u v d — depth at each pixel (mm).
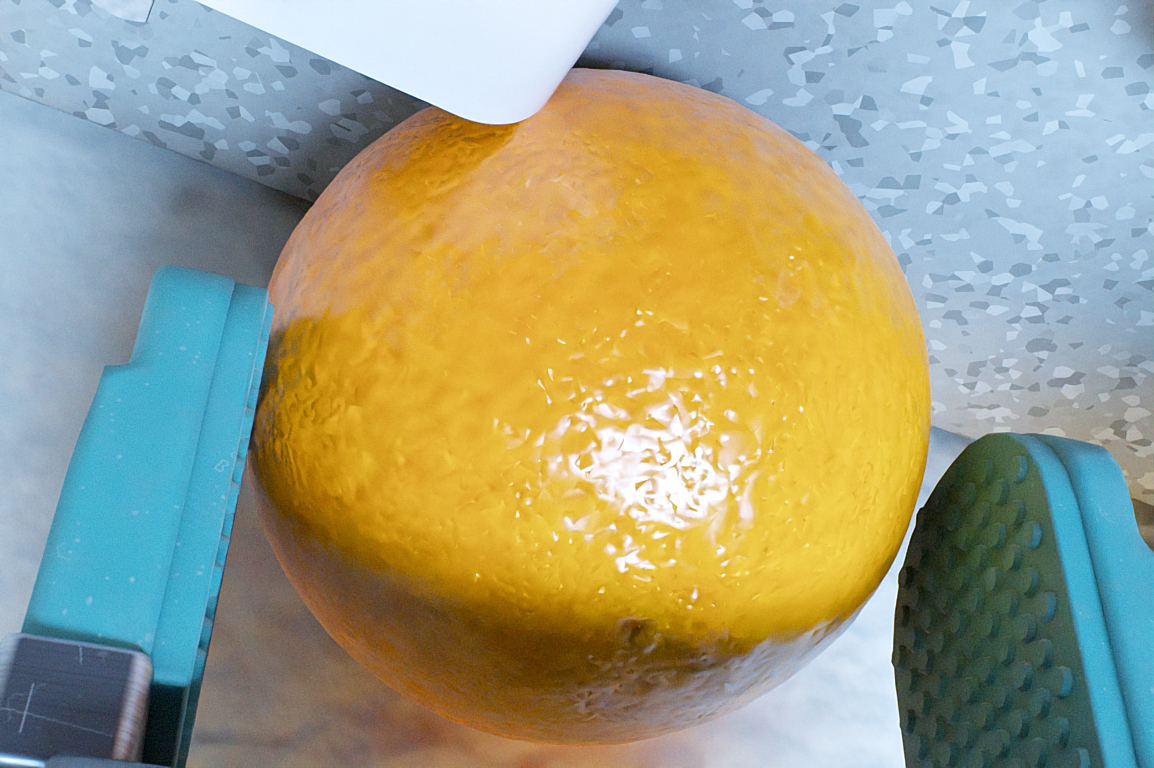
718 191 157
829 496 158
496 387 150
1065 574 154
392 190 162
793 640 166
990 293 219
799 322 155
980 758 162
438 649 162
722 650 161
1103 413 238
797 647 168
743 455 152
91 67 209
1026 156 196
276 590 202
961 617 173
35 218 215
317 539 163
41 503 196
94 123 225
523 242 153
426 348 153
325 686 199
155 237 220
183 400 139
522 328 150
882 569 174
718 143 162
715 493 152
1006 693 160
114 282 215
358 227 162
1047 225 206
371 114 208
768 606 160
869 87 191
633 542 151
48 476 198
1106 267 211
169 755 132
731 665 163
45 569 126
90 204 219
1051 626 155
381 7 149
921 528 187
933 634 180
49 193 217
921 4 179
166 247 220
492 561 153
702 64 192
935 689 175
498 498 151
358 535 159
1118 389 233
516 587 154
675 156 159
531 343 150
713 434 151
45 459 199
